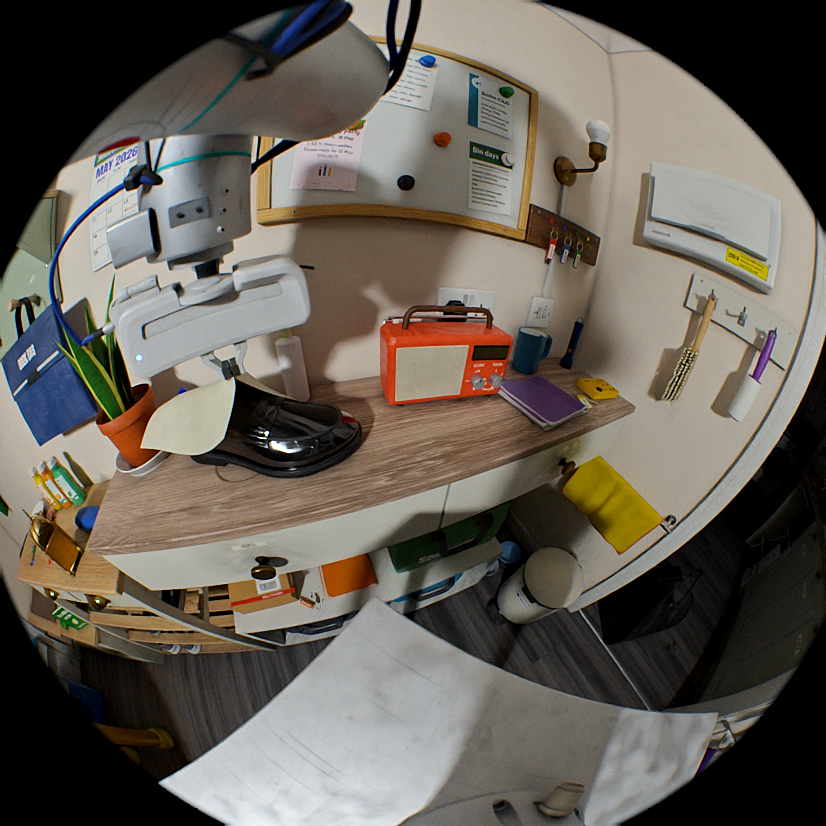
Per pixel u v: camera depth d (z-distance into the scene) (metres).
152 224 0.071
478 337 0.400
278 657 0.684
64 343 0.118
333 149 0.224
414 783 0.057
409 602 0.937
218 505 0.252
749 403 0.247
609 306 0.595
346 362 0.492
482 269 0.475
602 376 0.688
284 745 0.068
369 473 0.323
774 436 0.208
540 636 0.837
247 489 0.279
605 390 0.545
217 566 0.263
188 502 0.244
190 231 0.093
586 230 0.466
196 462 0.298
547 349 0.617
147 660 0.361
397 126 0.224
